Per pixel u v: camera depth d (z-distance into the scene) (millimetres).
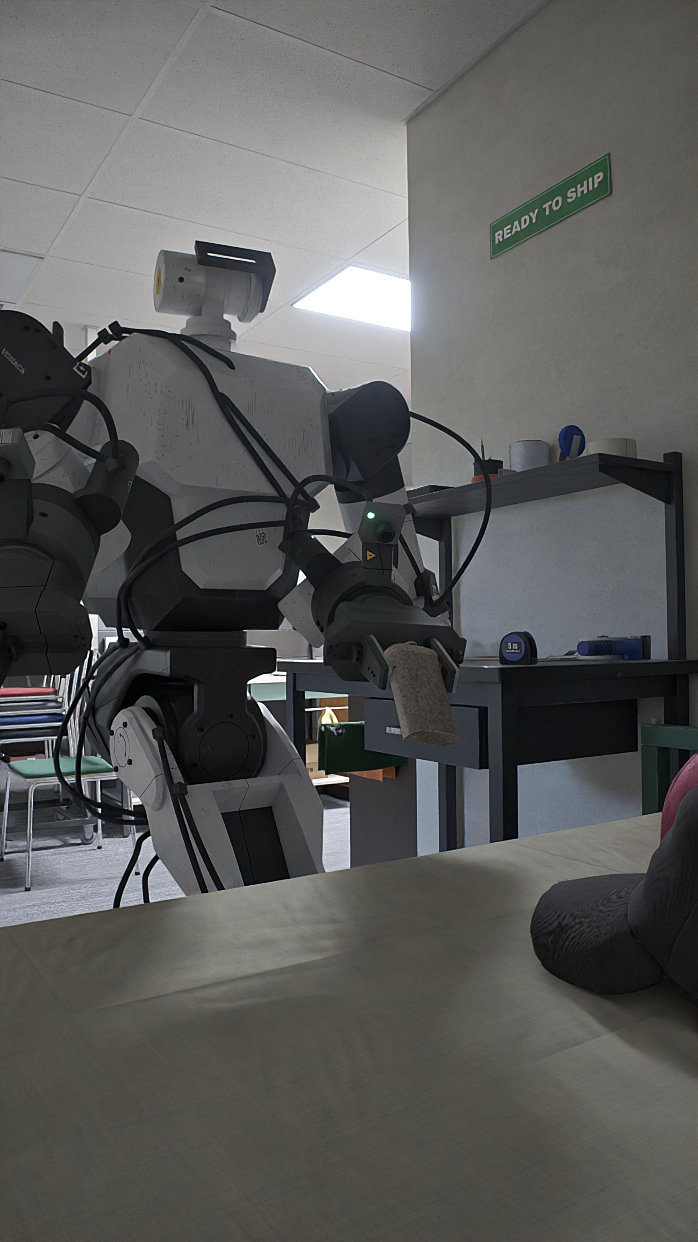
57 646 592
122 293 4361
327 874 788
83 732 1085
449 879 766
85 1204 319
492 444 2570
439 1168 341
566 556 2321
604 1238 297
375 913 672
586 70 2241
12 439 580
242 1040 457
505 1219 309
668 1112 378
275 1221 310
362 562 823
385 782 3056
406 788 2949
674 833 501
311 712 5403
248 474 914
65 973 553
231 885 829
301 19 2415
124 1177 337
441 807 2678
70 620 573
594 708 1922
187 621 927
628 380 2140
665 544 1989
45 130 2930
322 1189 329
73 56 2550
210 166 3190
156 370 858
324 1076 418
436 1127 371
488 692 1709
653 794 1701
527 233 2433
